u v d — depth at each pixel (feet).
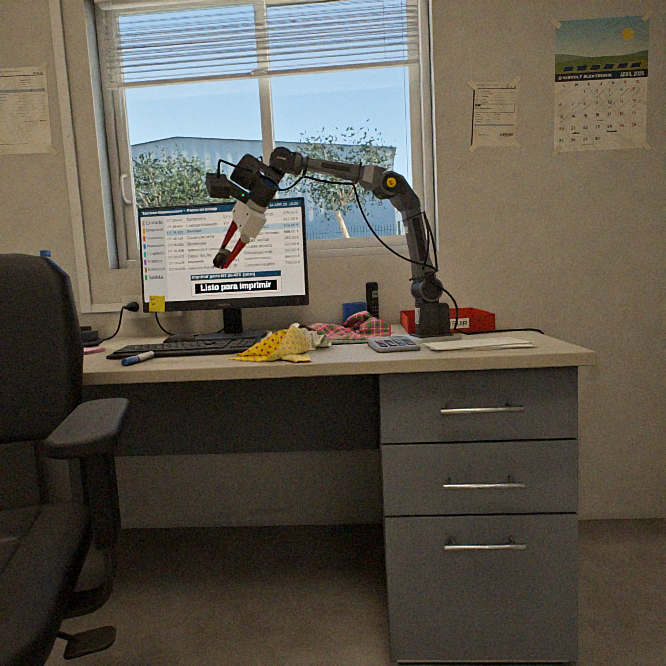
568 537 3.650
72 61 5.944
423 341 4.232
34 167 6.109
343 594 4.941
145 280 5.279
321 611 4.704
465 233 5.879
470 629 3.773
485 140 5.749
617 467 6.065
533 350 3.546
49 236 6.190
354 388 5.853
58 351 3.317
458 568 3.727
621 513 6.123
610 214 5.756
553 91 5.652
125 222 6.398
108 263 6.181
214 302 5.214
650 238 5.758
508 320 5.956
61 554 2.664
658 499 6.076
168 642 4.397
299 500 6.360
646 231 5.752
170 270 5.249
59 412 3.305
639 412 5.978
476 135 5.750
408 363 3.447
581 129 5.673
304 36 5.850
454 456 3.638
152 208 5.256
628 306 5.854
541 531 3.658
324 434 5.935
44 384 3.287
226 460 6.362
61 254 6.205
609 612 4.488
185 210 5.218
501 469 3.627
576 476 3.598
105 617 4.779
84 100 5.985
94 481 2.557
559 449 3.585
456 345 3.779
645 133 5.636
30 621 2.130
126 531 6.463
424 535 3.716
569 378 3.526
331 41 5.847
